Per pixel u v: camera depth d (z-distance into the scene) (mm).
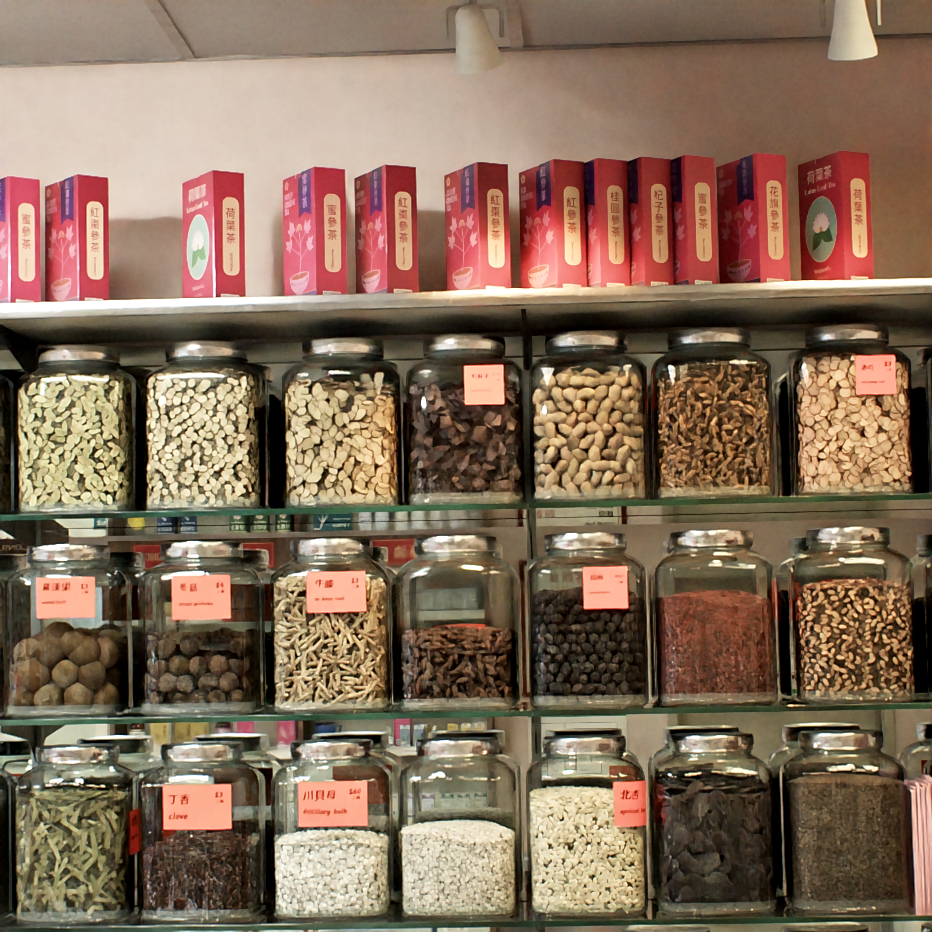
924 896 3836
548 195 3872
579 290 3820
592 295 3818
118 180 4246
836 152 3849
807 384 3898
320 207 3879
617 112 4208
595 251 3856
